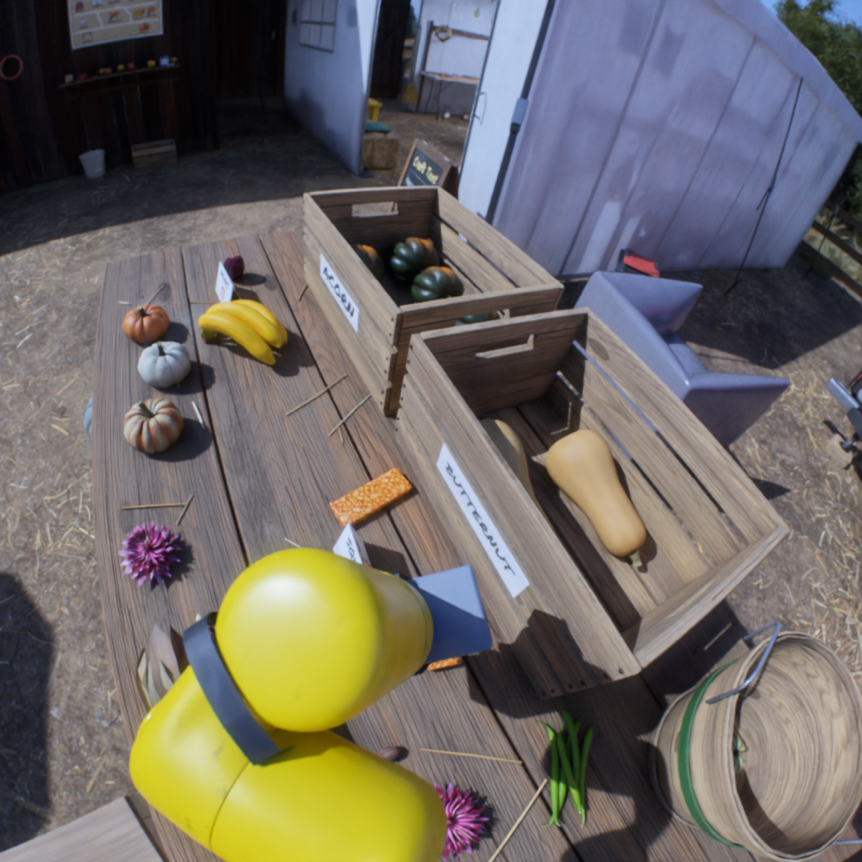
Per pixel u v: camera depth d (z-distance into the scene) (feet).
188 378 2.355
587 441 2.012
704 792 0.986
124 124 10.841
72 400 5.508
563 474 2.033
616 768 1.386
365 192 2.751
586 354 5.748
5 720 2.786
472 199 8.159
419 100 20.715
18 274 7.299
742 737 1.453
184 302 2.797
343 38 10.595
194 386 2.324
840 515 6.508
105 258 7.980
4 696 2.937
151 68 9.443
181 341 2.542
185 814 0.378
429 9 16.785
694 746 1.120
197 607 1.582
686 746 1.147
